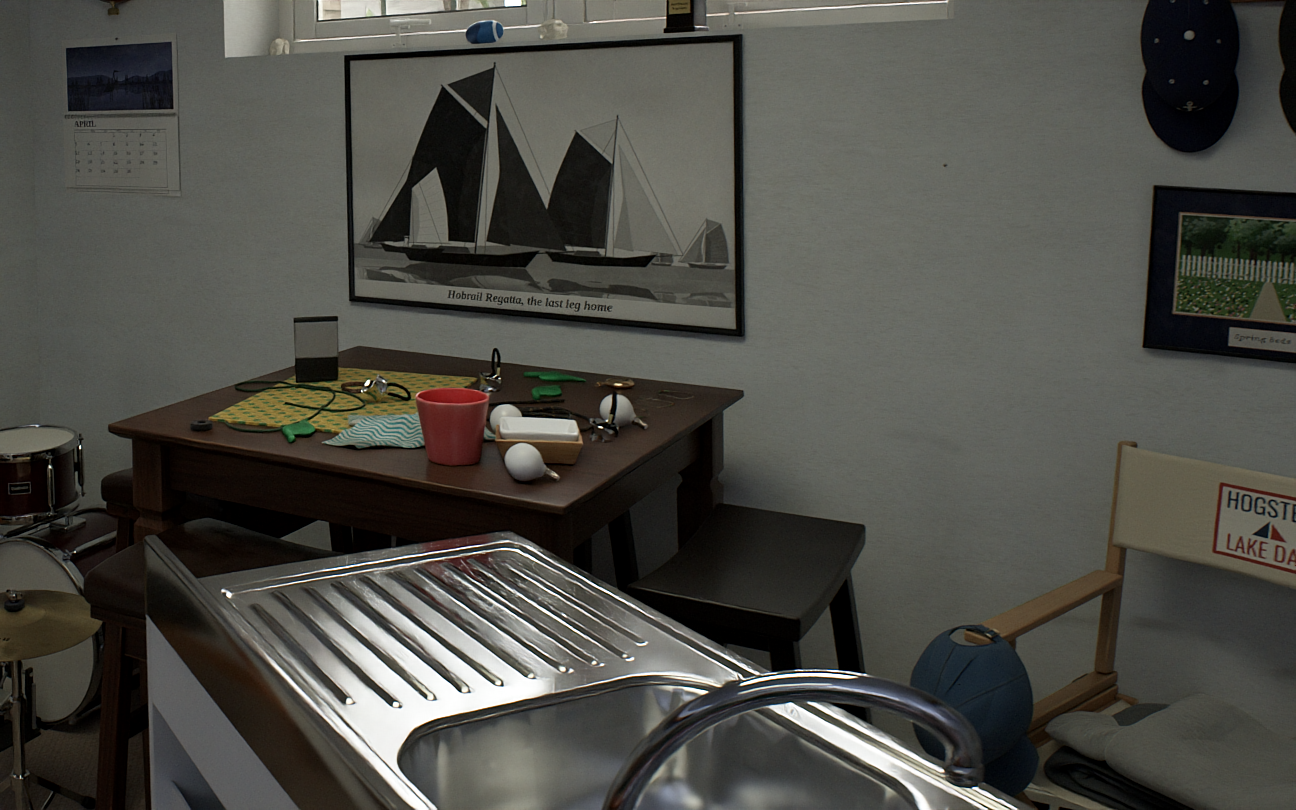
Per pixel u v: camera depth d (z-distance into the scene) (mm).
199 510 2336
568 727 1238
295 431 2082
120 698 1972
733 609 1733
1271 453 2008
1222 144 2034
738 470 2537
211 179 3290
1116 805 1732
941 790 1025
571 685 1255
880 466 2381
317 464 1940
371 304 3019
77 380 3612
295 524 2516
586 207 2682
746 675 1261
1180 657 2093
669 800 1252
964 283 2284
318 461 1941
